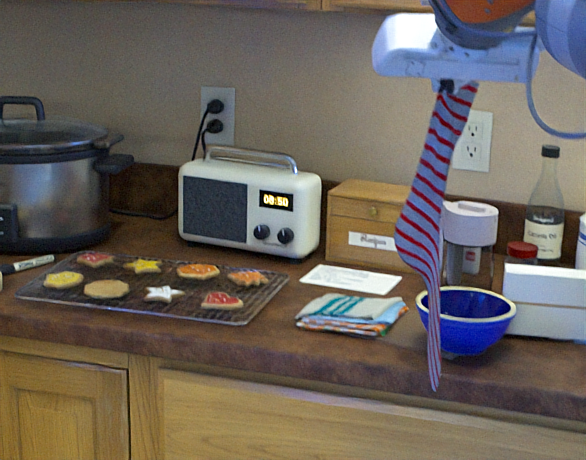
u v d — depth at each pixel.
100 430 2.058
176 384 1.949
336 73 2.301
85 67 2.448
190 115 2.424
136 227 2.422
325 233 2.413
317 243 2.251
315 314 1.958
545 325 1.911
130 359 1.984
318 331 1.935
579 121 2.197
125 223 2.447
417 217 1.620
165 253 2.274
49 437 2.097
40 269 2.181
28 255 2.253
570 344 1.921
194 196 2.251
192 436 1.978
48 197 2.202
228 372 1.937
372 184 2.259
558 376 1.803
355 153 2.355
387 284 2.145
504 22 1.312
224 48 2.346
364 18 2.241
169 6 2.344
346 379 1.843
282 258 2.262
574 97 2.182
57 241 2.239
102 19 2.395
